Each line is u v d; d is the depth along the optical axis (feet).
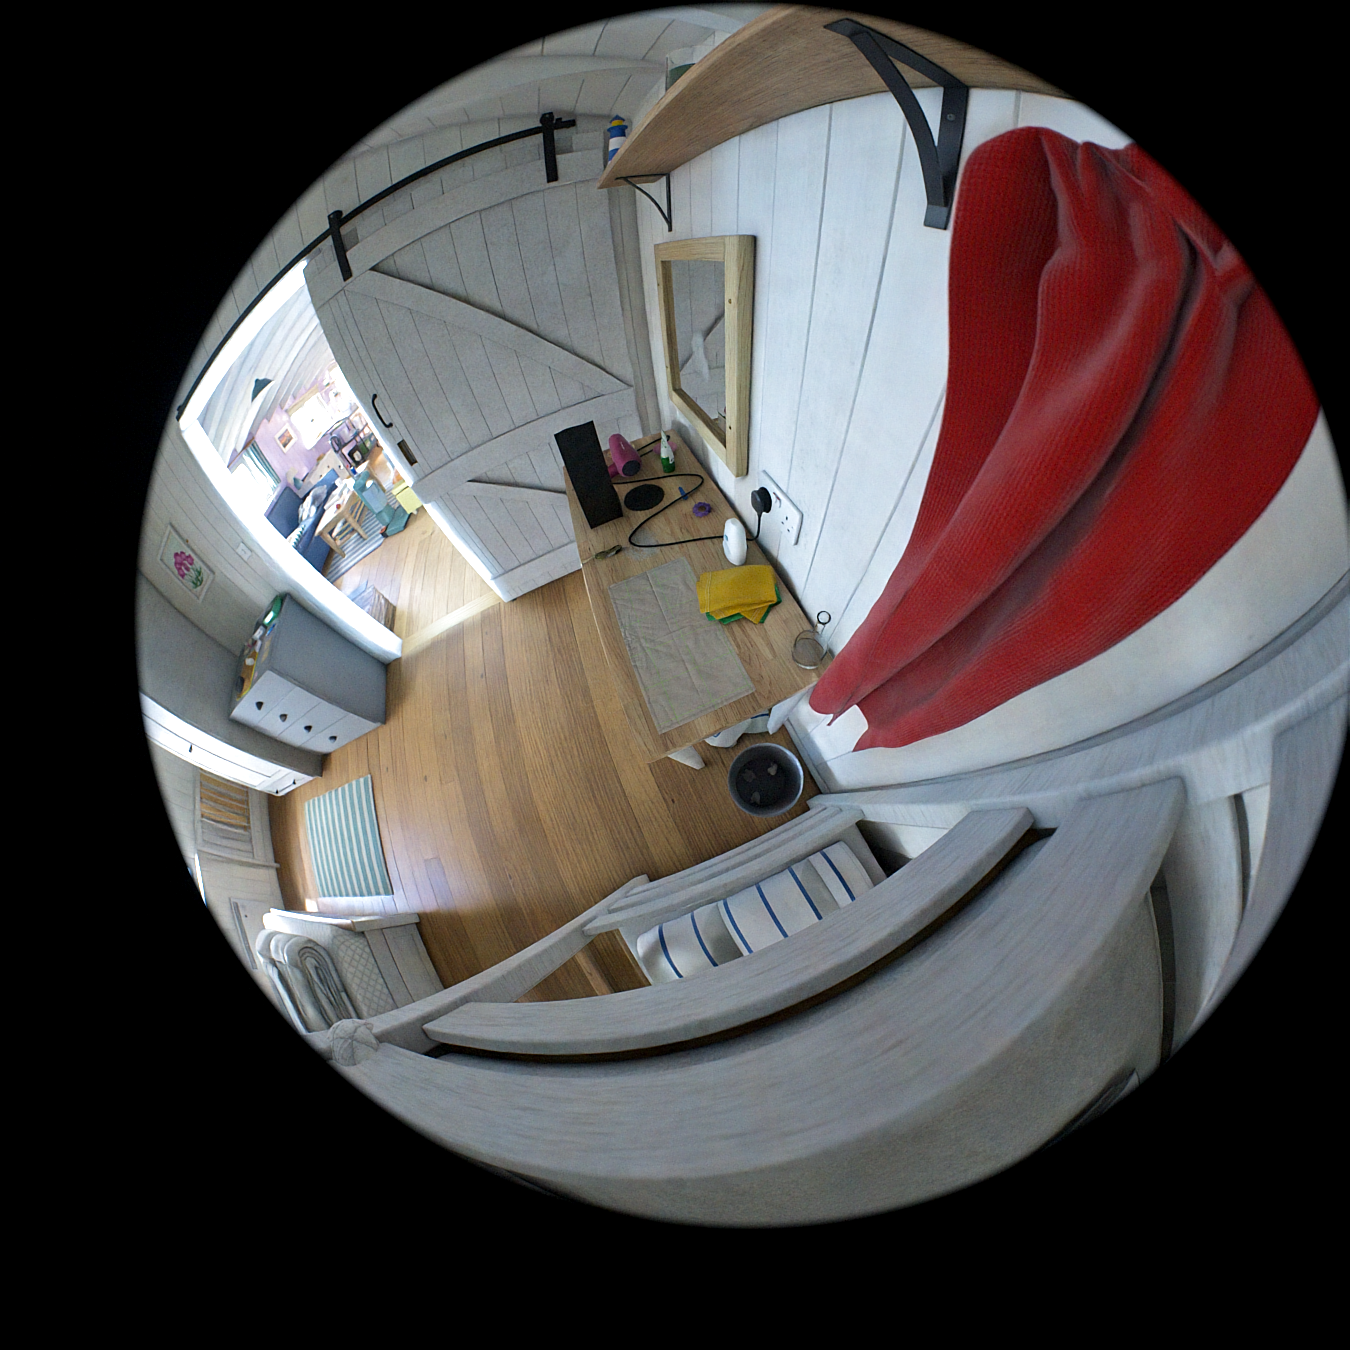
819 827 2.236
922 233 0.472
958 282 0.330
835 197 0.562
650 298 2.535
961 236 0.247
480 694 4.362
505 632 4.927
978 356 0.438
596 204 1.429
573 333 2.582
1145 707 0.470
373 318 1.032
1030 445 0.389
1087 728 0.675
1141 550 0.290
